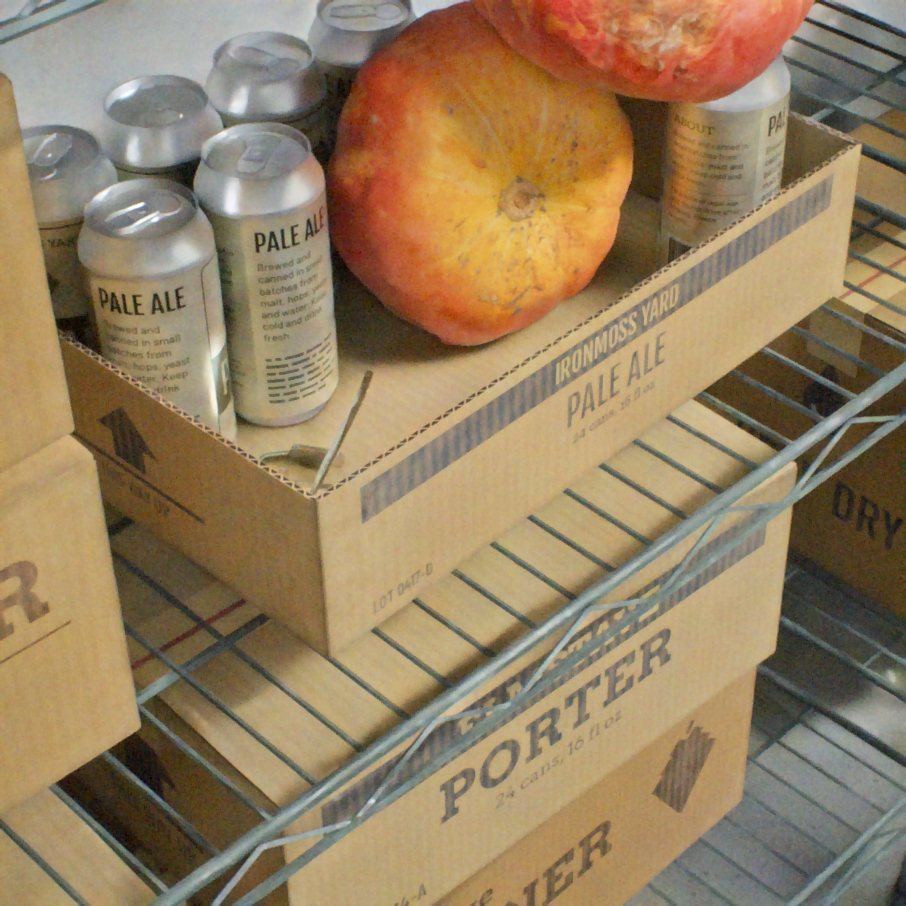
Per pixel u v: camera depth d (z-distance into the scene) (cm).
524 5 97.2
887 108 189.6
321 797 88.8
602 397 102.4
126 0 119.2
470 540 99.1
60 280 100.9
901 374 111.3
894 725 171.4
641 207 123.9
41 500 80.3
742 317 109.7
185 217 95.8
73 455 81.0
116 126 102.5
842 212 112.9
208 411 100.9
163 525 100.2
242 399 106.2
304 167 99.2
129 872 99.2
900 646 178.7
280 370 104.6
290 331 103.2
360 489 90.3
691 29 96.2
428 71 102.9
